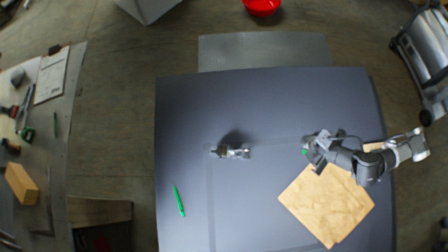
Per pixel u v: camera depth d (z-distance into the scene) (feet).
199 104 3.428
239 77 3.532
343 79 3.488
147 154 5.942
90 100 6.460
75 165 5.892
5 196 2.431
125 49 6.926
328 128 3.269
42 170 2.564
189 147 3.255
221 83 3.512
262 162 3.167
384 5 7.411
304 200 2.992
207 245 2.870
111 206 4.308
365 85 3.453
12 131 2.758
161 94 3.495
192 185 3.107
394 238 2.727
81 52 3.081
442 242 4.314
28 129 2.574
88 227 4.908
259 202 3.018
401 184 5.429
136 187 5.702
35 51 7.334
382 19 7.151
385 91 6.262
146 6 6.318
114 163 5.892
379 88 6.294
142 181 5.745
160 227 2.949
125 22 7.290
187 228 2.942
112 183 5.737
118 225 4.940
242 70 3.564
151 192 5.661
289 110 3.363
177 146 3.263
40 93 2.906
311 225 2.889
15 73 2.899
